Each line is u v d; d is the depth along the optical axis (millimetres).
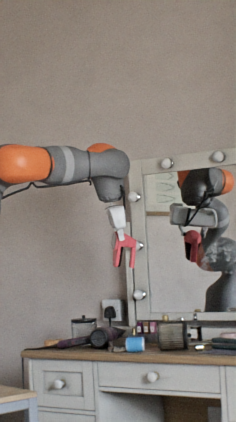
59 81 3502
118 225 2776
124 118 3306
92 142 3397
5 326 3666
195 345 2693
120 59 3320
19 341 3617
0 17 3703
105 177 2800
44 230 3541
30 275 3584
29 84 3599
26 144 3605
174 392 2633
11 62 3661
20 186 3623
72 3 3466
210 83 3082
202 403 3053
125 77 3305
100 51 3379
